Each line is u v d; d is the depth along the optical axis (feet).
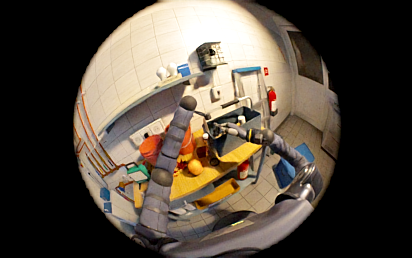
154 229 0.342
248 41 2.329
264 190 3.174
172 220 2.495
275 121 5.193
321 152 2.399
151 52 1.492
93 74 0.619
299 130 4.891
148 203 0.597
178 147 1.154
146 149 1.935
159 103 2.158
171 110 2.369
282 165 3.106
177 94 2.276
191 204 2.602
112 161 1.730
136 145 2.091
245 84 3.052
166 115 2.358
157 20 0.923
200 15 1.290
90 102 0.903
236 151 1.942
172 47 1.668
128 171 1.373
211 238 0.299
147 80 1.787
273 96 3.520
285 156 1.070
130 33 0.761
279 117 5.352
